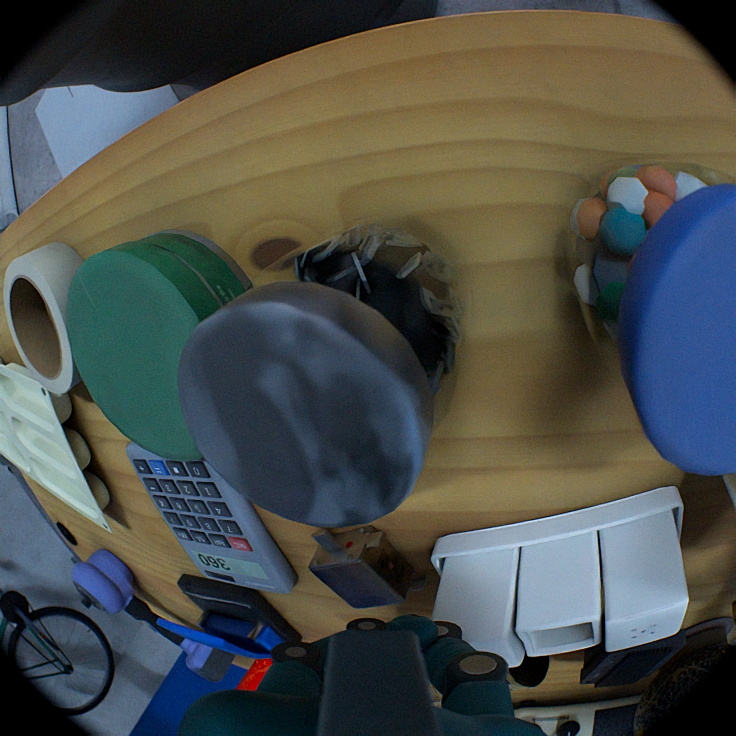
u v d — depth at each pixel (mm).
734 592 197
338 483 97
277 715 54
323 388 86
